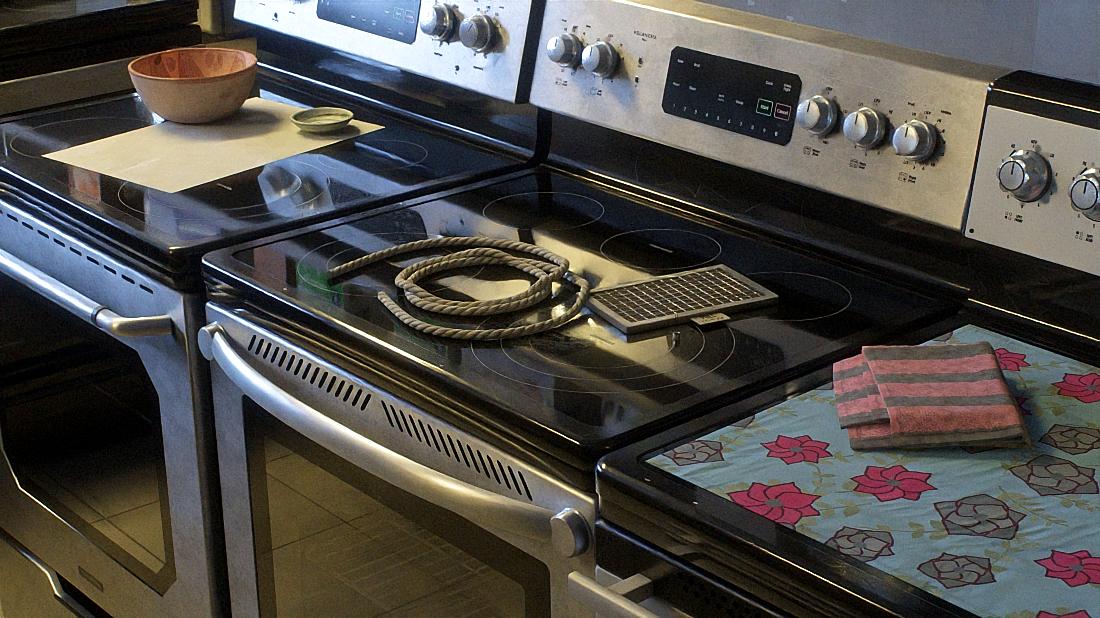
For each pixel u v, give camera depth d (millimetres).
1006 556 1597
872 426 1811
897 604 1524
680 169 2494
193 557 2551
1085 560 1588
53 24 3629
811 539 1632
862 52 2207
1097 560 1588
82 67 3643
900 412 1804
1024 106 2011
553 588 1931
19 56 3615
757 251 2329
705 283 2202
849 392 1883
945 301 2155
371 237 2400
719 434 1832
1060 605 1520
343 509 2526
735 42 2349
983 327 2084
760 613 1651
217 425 2425
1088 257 1967
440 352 2039
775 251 2328
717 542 1662
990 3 2925
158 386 2504
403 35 2831
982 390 1846
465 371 1985
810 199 2326
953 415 1797
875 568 1582
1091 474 1739
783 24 2338
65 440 3119
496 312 2136
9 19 3642
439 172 2660
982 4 2937
